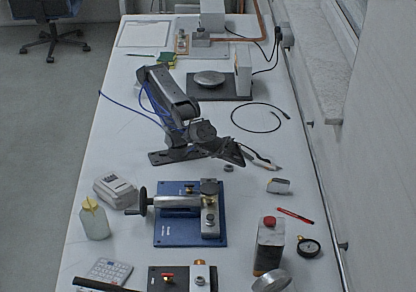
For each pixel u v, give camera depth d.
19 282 2.387
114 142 1.902
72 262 1.472
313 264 1.475
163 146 1.886
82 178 1.751
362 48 1.246
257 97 2.136
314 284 1.419
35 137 3.257
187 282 1.412
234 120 2.011
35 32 4.415
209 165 1.809
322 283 1.422
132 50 2.441
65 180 2.952
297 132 1.957
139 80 1.770
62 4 3.597
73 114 3.451
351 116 1.363
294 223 1.601
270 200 1.679
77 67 3.930
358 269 1.288
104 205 1.654
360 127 1.287
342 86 1.563
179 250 1.516
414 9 0.916
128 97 2.130
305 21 1.916
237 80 2.053
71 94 3.638
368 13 1.183
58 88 3.700
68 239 1.540
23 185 2.914
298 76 2.083
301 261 1.484
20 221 2.698
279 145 1.896
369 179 1.219
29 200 2.822
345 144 1.426
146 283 1.420
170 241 1.525
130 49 2.449
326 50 1.740
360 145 1.289
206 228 1.516
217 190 1.528
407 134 0.984
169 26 2.636
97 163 1.812
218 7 2.507
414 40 0.928
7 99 3.594
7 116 3.434
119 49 2.449
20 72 3.882
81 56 4.064
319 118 1.735
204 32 2.470
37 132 3.298
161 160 1.812
